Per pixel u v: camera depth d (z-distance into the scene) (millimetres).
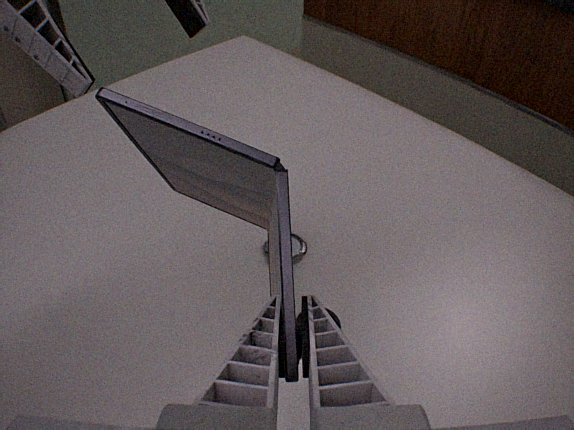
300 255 606
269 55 1084
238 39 1159
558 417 78
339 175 745
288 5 2537
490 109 978
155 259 612
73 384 475
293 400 470
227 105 907
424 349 514
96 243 632
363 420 93
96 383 477
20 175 746
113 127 852
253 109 895
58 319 537
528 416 448
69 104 923
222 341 522
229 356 125
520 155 975
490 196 712
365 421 93
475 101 998
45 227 654
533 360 498
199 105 908
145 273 594
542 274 593
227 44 1135
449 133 843
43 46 158
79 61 166
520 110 921
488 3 856
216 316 547
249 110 892
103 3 1797
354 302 563
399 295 571
